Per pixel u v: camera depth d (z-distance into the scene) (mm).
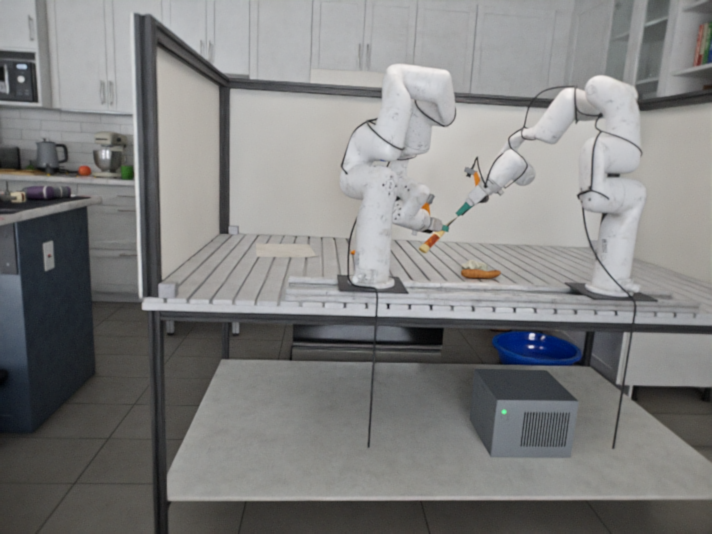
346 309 1389
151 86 1242
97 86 3943
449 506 1888
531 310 1430
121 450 2123
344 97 2340
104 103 3962
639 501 1975
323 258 1959
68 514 1745
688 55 2860
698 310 1481
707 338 2752
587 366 2655
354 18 3967
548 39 4082
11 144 4283
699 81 2892
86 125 4292
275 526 1741
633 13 3224
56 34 3854
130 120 4307
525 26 4060
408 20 3987
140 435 2239
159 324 1368
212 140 2154
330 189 2416
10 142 4280
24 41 3714
